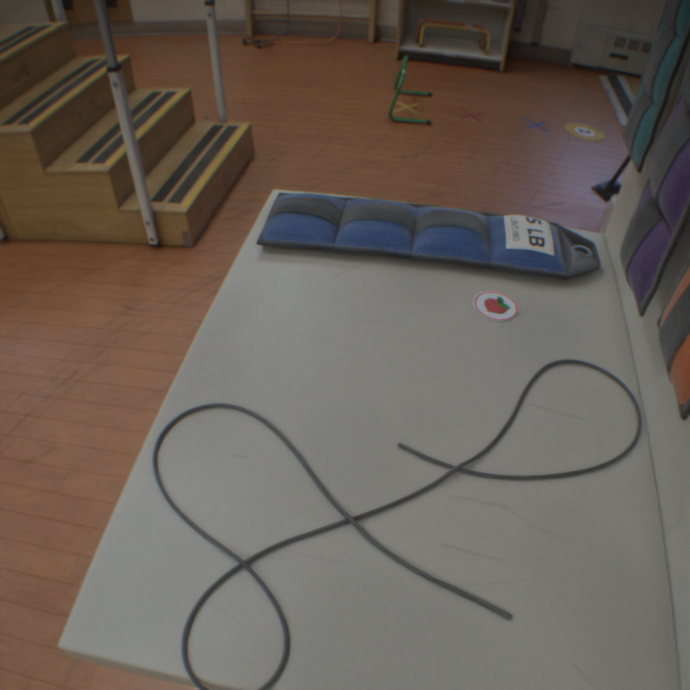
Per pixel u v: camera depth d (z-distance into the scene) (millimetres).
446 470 476
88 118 1950
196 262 1943
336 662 384
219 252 1978
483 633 398
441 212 649
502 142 2596
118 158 1810
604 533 446
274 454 481
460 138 2596
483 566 428
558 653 390
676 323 359
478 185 2317
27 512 1357
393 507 455
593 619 405
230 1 3458
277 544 429
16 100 1831
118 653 381
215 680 374
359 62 3248
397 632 398
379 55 3349
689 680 367
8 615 1204
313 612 404
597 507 460
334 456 481
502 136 2640
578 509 458
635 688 376
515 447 492
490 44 3379
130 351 1683
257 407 510
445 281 621
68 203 1884
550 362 554
